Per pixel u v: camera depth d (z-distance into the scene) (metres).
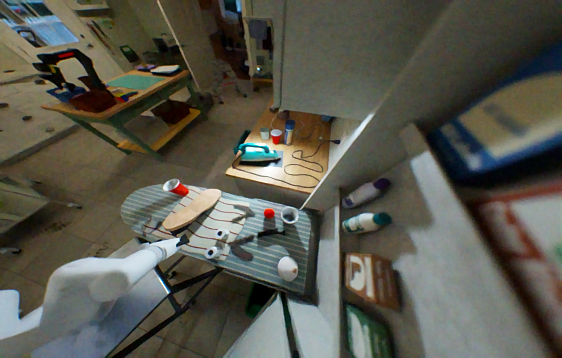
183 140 2.351
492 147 0.127
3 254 1.326
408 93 0.180
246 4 2.650
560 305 0.078
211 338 1.016
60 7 2.322
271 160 0.916
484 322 0.096
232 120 2.724
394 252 0.247
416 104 0.189
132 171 1.942
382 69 0.241
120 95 1.398
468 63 0.145
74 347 0.463
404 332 0.198
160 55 3.832
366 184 0.316
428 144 0.177
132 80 1.768
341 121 0.864
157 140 2.037
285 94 0.324
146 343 0.999
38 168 1.962
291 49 0.249
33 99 2.011
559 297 0.079
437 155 0.174
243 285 1.200
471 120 0.148
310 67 0.265
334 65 0.253
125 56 3.227
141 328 1.044
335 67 0.255
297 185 0.806
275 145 1.021
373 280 0.222
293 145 1.023
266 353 0.287
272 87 3.670
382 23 0.198
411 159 0.192
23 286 1.185
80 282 0.275
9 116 1.883
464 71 0.150
